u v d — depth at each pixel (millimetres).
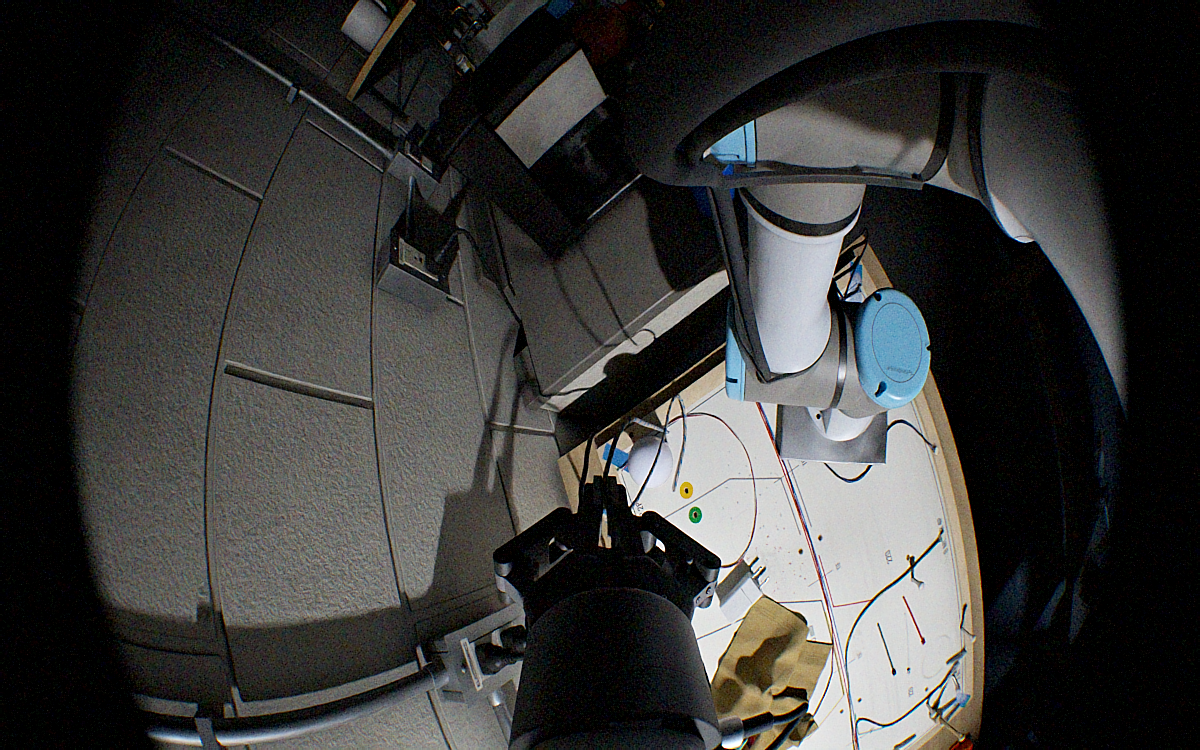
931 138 51
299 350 235
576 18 795
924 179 69
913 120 52
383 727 155
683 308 583
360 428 284
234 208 164
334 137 353
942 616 212
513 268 687
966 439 674
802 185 101
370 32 352
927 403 308
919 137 54
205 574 74
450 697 220
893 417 329
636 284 539
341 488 236
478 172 404
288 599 140
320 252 292
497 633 280
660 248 528
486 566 367
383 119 503
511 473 496
